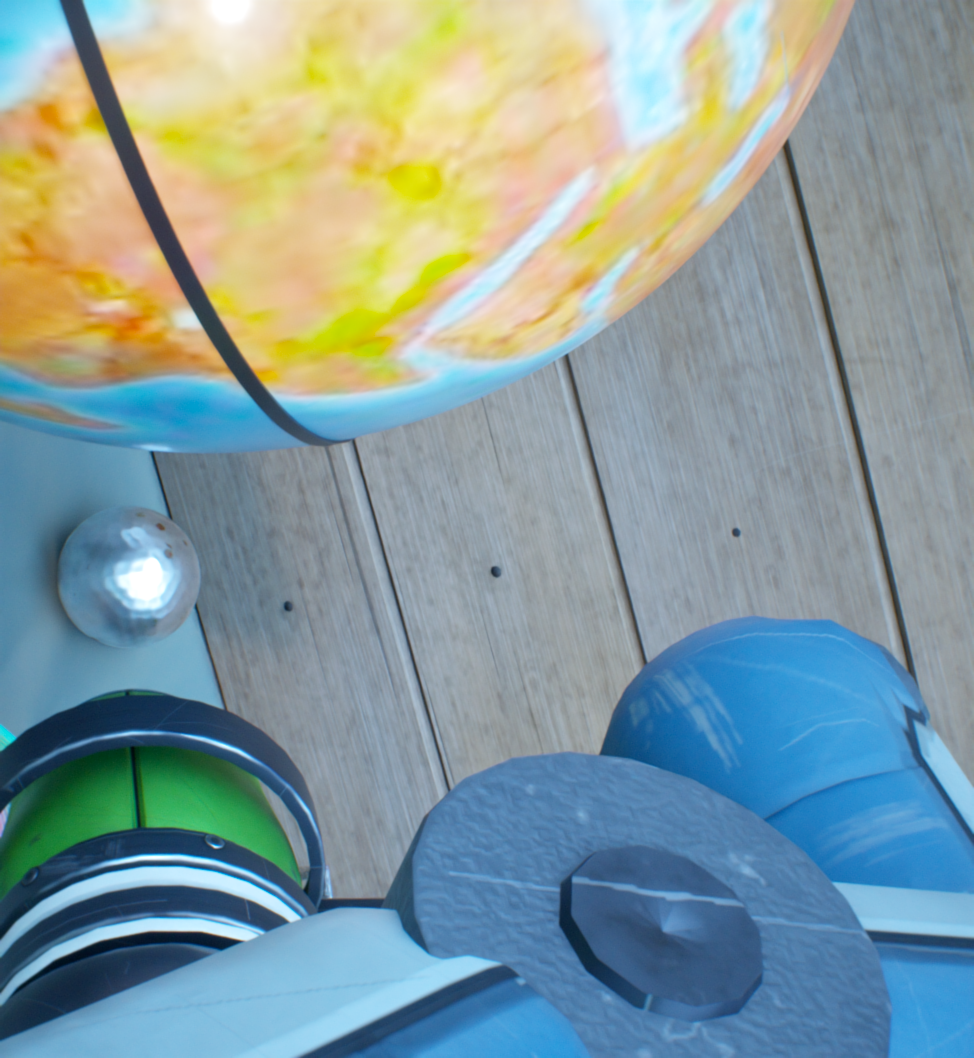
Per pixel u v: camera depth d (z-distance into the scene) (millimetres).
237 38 241
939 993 59
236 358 286
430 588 872
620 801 61
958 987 60
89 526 545
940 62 694
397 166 260
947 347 722
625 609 826
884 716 90
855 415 748
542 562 839
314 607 907
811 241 740
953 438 730
